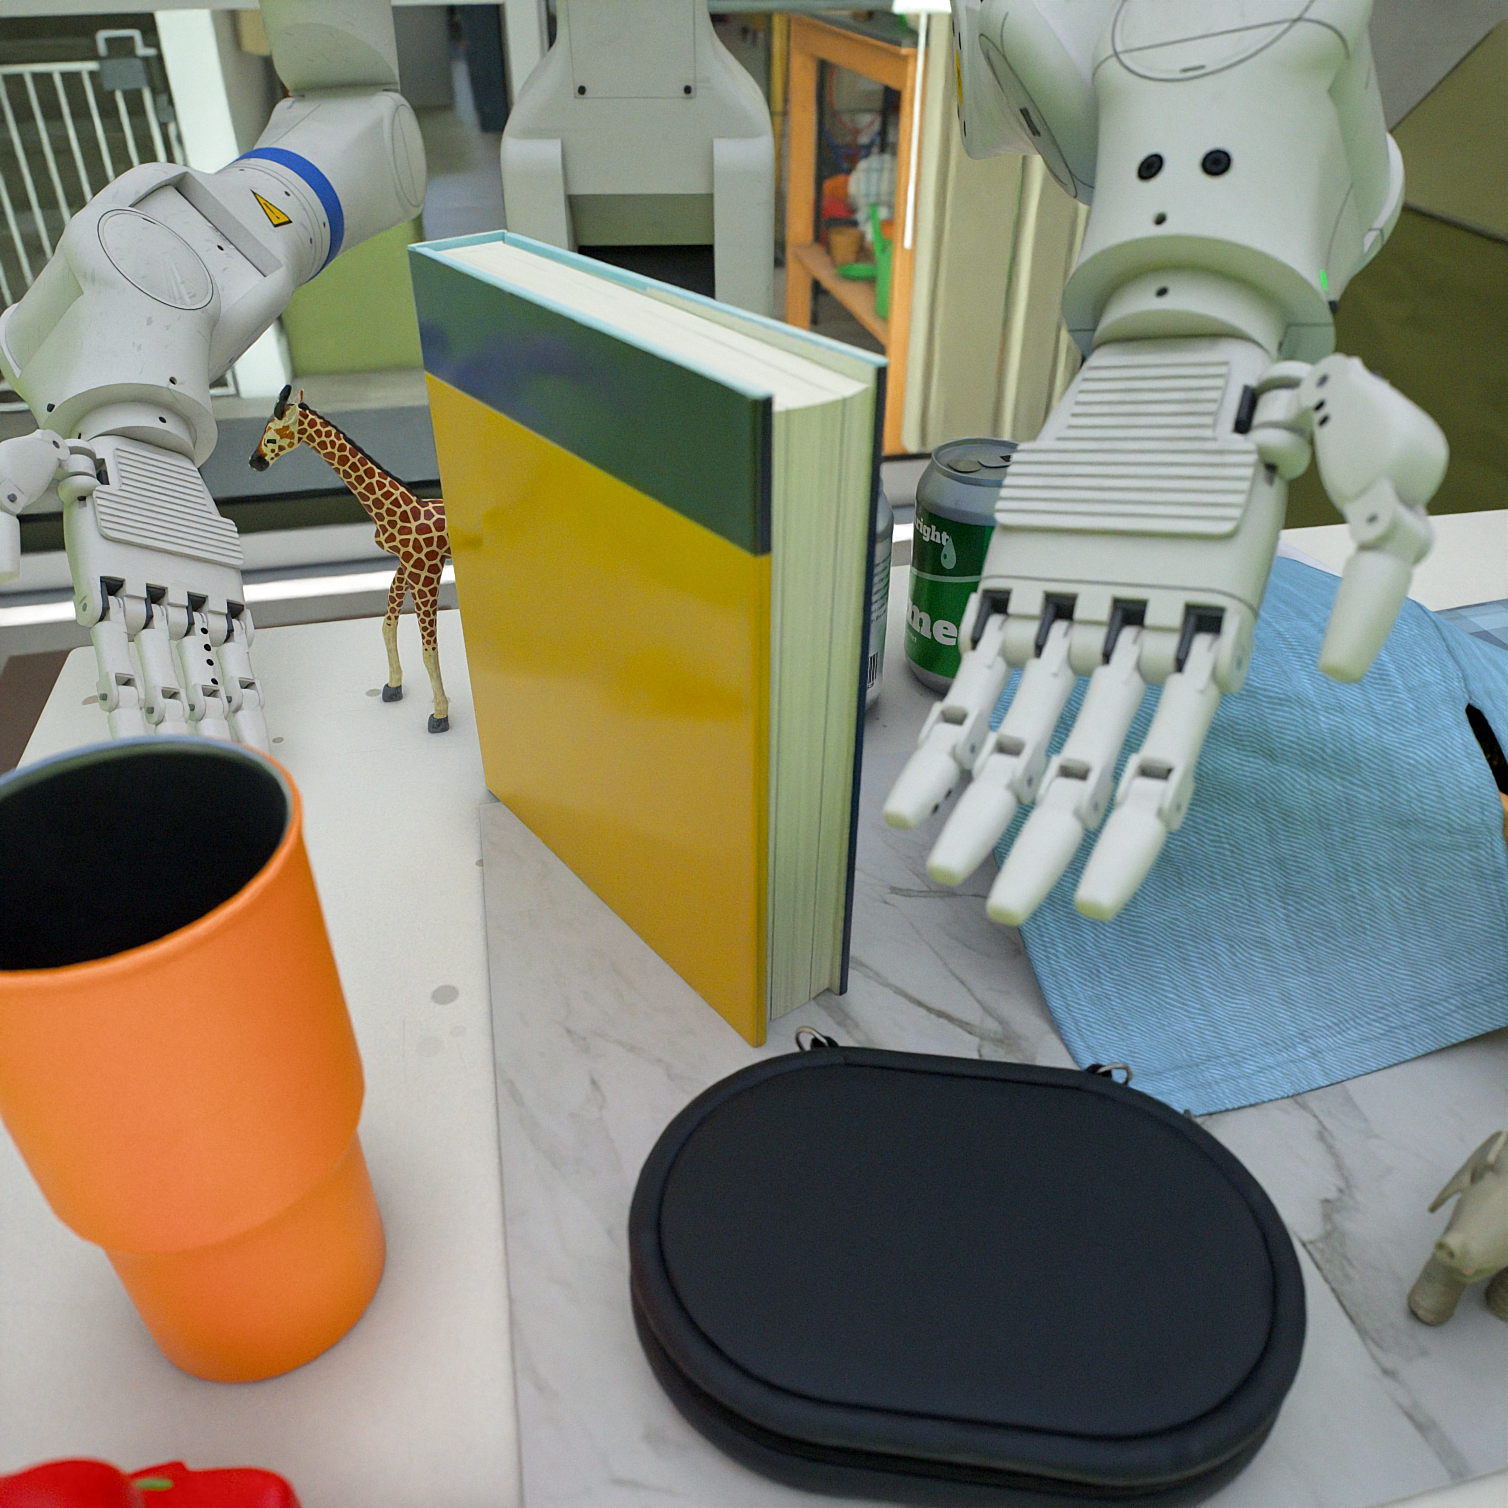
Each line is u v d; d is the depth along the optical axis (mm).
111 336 573
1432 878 429
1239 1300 328
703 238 973
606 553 401
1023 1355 316
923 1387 309
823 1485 313
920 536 608
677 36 838
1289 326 351
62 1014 249
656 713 414
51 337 588
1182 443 333
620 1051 445
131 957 247
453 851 541
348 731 617
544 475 417
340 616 2220
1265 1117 422
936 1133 372
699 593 365
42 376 592
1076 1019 452
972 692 347
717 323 376
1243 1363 314
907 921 502
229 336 662
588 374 370
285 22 845
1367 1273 374
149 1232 292
